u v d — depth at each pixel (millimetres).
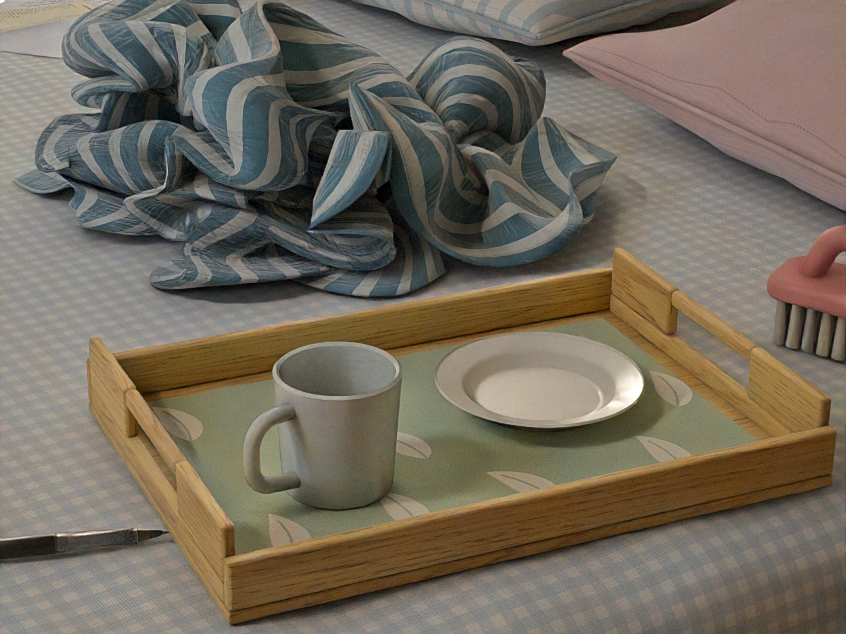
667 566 1179
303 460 1189
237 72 1503
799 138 1634
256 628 1104
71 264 1557
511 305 1432
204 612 1117
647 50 1810
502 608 1127
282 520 1189
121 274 1542
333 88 1630
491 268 1557
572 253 1594
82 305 1492
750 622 1189
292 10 1646
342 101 1618
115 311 1484
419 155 1523
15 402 1347
